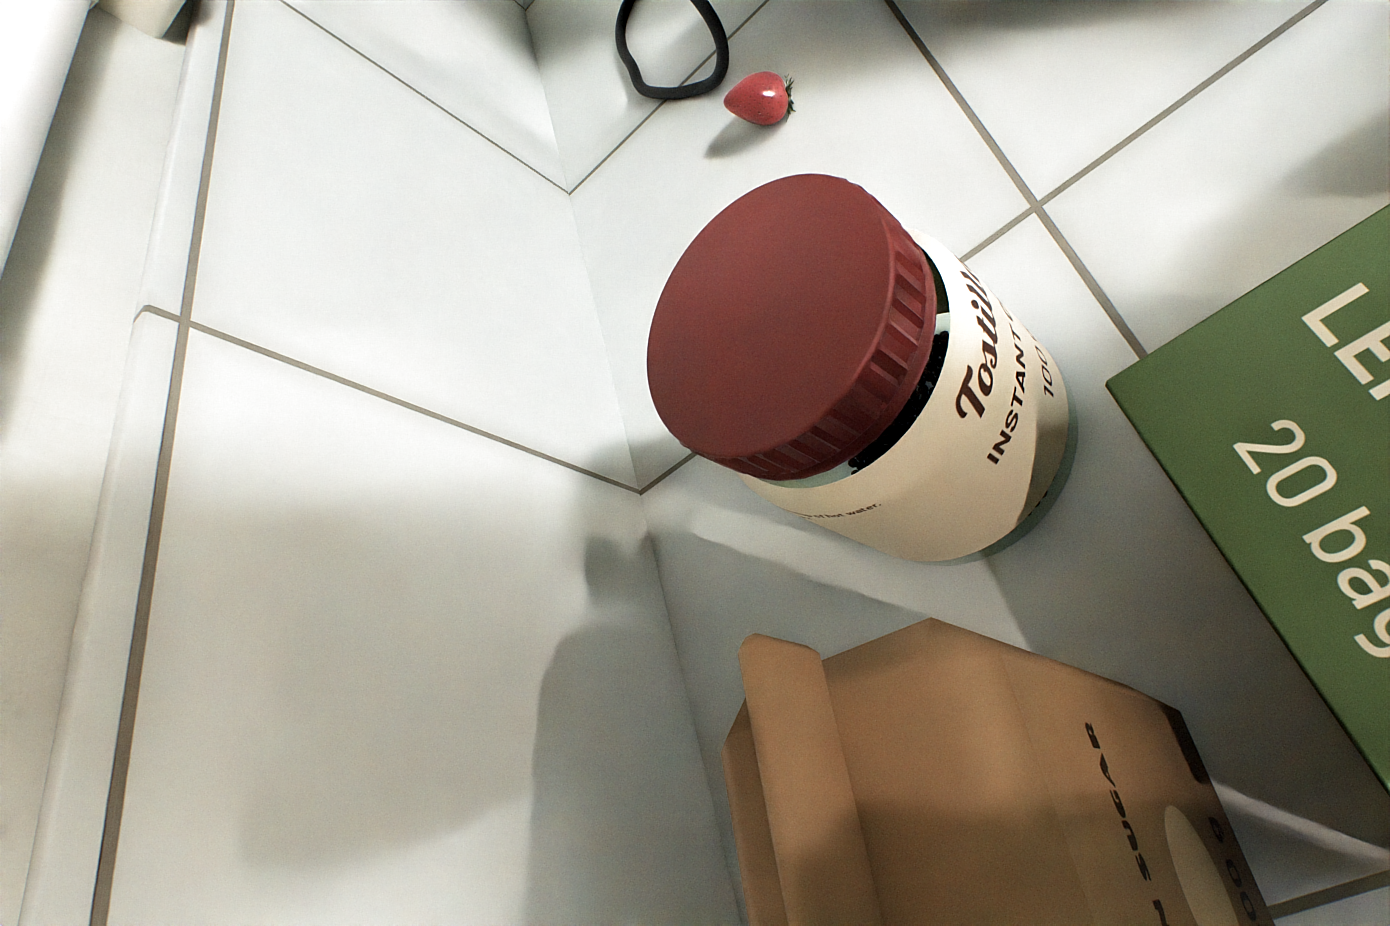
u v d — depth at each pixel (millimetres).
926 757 124
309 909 180
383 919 190
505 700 249
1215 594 217
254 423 236
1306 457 166
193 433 220
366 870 193
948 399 197
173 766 175
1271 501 168
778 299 198
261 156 299
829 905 112
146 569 193
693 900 261
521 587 279
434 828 211
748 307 203
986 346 202
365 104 369
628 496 356
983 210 299
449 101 430
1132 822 142
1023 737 124
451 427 297
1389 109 227
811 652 137
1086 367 258
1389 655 149
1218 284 241
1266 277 233
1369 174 225
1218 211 247
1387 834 183
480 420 310
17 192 212
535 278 397
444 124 413
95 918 153
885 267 181
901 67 346
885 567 279
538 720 254
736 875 279
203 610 197
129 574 189
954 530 230
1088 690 157
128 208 259
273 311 264
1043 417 227
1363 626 153
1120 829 136
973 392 199
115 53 291
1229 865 177
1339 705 151
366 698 216
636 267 417
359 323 290
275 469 233
